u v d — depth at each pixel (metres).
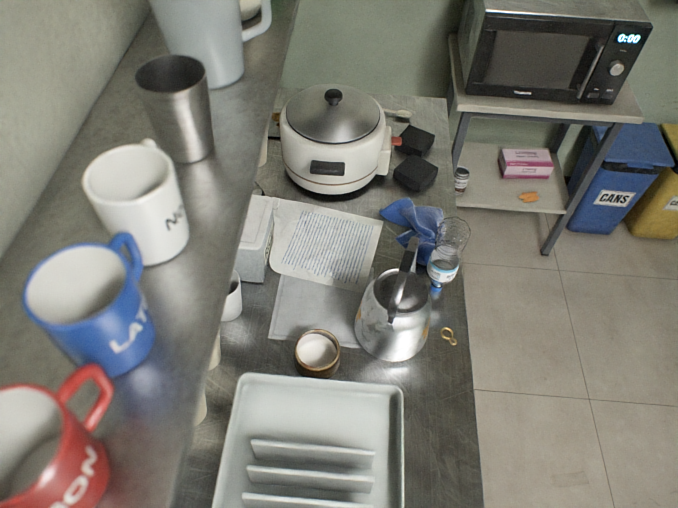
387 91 2.233
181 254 0.543
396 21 1.985
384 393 0.954
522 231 2.430
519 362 2.009
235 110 0.697
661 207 2.245
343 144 1.160
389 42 2.055
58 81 0.617
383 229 1.217
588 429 1.850
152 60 0.584
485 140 2.396
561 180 2.218
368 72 2.168
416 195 1.289
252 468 0.796
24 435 0.393
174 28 0.825
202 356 0.471
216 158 0.637
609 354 2.039
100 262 0.444
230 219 0.575
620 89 1.655
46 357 0.467
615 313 2.159
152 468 0.410
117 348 0.423
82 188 0.600
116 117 0.682
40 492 0.317
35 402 0.367
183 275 0.527
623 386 1.956
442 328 1.052
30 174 0.578
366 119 1.182
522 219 2.477
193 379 0.457
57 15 0.604
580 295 2.211
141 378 0.457
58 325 0.379
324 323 1.055
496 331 2.092
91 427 0.404
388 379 0.983
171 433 0.427
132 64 0.760
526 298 2.195
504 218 2.478
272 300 1.087
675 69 2.042
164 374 0.459
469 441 0.914
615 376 1.981
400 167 1.305
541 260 2.325
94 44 0.693
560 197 2.154
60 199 0.588
